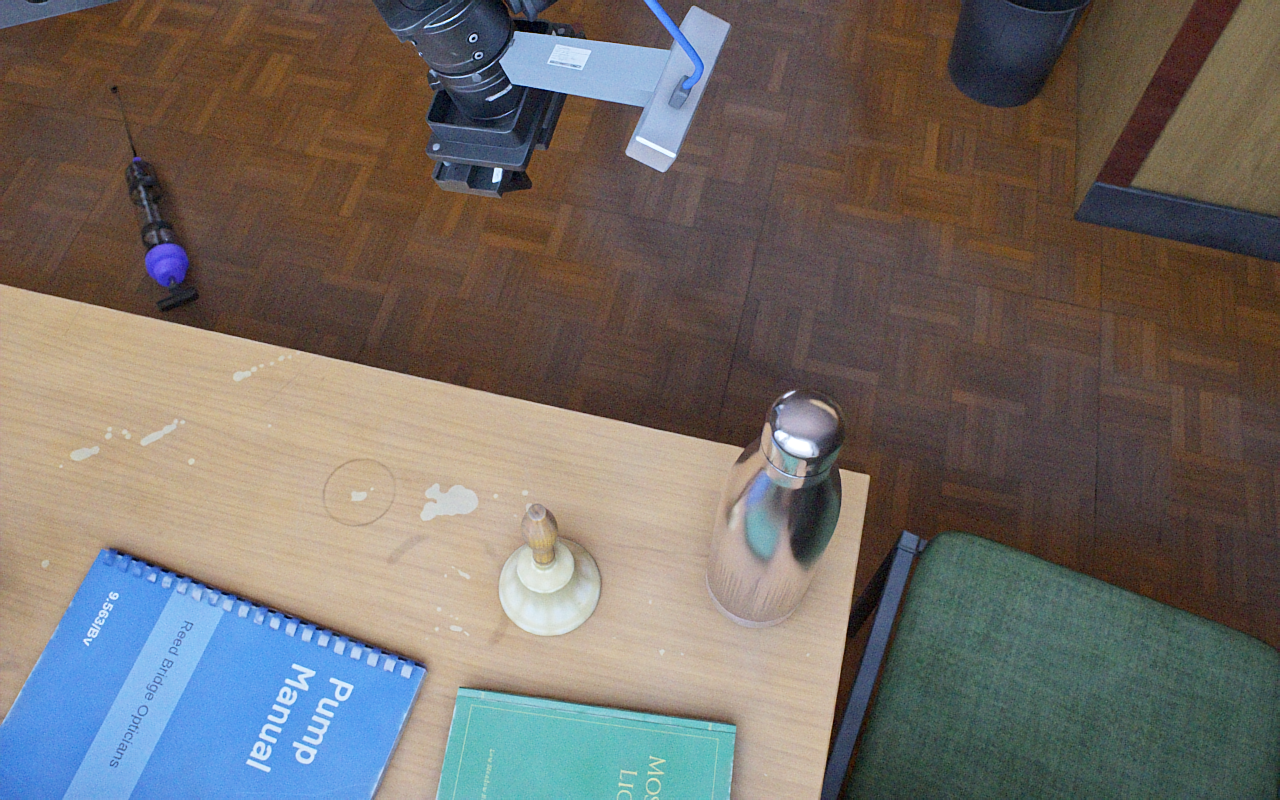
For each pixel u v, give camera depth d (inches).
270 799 29.80
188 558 33.89
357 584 33.51
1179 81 64.11
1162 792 40.67
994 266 74.97
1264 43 60.53
